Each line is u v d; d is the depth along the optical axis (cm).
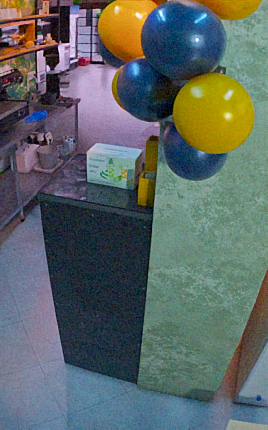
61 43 906.9
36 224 328.8
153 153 128.9
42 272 274.4
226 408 179.1
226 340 150.3
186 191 118.1
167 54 69.2
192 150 86.4
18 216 338.7
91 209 135.9
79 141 504.3
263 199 111.1
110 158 138.2
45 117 327.9
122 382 195.5
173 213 124.0
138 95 85.5
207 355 159.4
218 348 154.6
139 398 186.2
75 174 152.3
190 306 145.0
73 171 154.7
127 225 134.9
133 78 84.6
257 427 127.9
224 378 197.7
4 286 258.0
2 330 222.1
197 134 72.3
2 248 296.2
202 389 176.9
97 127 556.7
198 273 134.6
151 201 131.2
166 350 165.4
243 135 71.8
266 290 179.8
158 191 121.2
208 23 65.2
